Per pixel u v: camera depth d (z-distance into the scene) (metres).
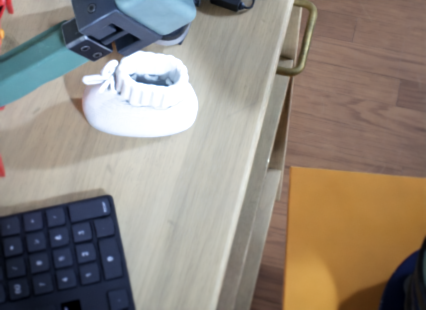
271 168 1.883
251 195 1.515
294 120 2.052
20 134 1.076
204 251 1.009
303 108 2.066
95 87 1.059
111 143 1.071
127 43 0.526
